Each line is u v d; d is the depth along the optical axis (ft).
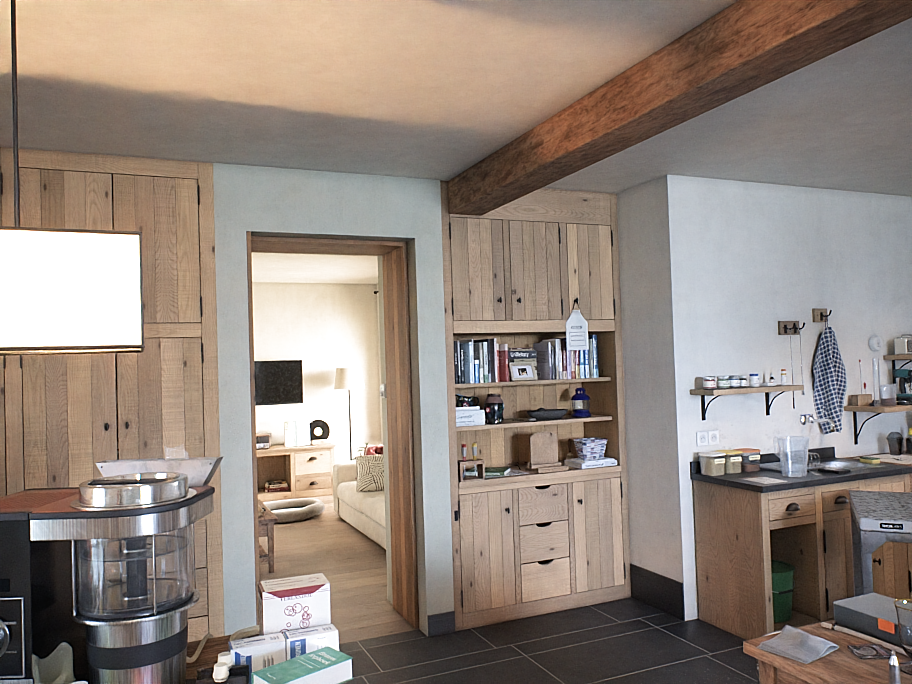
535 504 14.712
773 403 15.169
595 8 7.408
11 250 4.741
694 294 14.439
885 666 5.740
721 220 14.786
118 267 4.989
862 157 13.484
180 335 12.155
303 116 10.307
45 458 11.310
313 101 9.739
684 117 8.885
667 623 13.957
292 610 5.685
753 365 14.987
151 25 7.461
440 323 14.029
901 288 16.876
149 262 12.006
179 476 5.342
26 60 8.189
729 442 14.659
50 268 4.826
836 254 16.067
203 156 12.070
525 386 16.240
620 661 12.282
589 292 15.410
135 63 8.363
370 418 31.415
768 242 15.276
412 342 14.136
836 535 13.342
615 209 15.753
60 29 7.483
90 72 8.571
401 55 8.381
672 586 14.320
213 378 12.339
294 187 13.003
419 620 14.088
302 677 4.784
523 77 9.150
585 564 15.129
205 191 12.397
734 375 14.226
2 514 4.801
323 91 9.398
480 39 8.033
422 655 12.807
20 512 4.829
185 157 12.093
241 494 12.452
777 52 7.050
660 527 14.676
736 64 7.349
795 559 13.651
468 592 14.059
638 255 15.144
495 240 14.567
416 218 13.910
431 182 14.061
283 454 28.428
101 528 4.802
